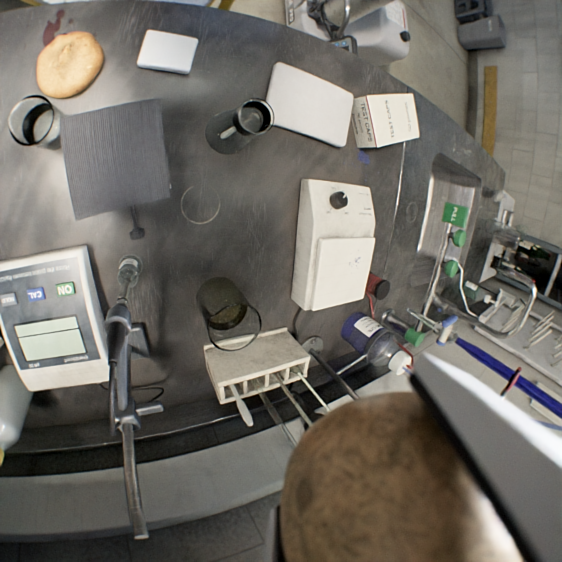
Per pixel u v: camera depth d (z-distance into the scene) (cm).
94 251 26.0
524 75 108.0
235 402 45.8
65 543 14.2
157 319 34.3
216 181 30.5
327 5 63.7
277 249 39.5
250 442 34.7
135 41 16.8
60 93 15.0
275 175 34.0
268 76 26.6
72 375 24.5
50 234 21.9
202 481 27.2
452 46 134.6
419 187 50.6
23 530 10.8
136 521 11.2
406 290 65.1
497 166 73.0
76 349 24.2
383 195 45.9
